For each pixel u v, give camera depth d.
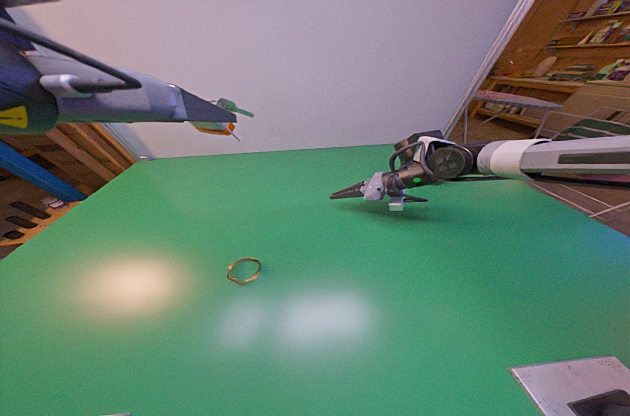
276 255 0.424
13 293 0.373
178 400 0.247
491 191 0.589
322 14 0.539
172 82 0.640
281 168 0.758
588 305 0.321
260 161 0.817
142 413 0.239
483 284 0.356
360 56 0.628
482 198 0.562
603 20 2.440
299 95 0.710
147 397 0.250
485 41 0.625
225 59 0.602
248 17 0.530
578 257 0.395
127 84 0.082
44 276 0.401
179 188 0.663
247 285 0.370
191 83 0.647
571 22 2.615
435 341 0.288
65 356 0.289
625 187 0.169
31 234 1.057
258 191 0.632
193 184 0.682
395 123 0.841
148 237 0.481
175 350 0.290
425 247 0.428
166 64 0.599
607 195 1.724
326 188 0.633
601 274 0.364
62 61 0.088
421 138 0.299
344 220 0.507
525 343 0.283
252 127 0.796
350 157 0.819
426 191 0.600
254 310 0.333
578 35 2.672
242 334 0.304
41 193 2.077
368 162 0.775
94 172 1.804
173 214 0.551
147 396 0.251
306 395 0.247
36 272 0.410
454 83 0.724
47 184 1.197
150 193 0.644
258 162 0.809
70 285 0.383
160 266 0.411
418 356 0.275
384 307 0.330
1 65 0.078
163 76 0.624
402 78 0.694
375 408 0.236
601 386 0.237
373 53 0.624
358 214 0.524
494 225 0.474
